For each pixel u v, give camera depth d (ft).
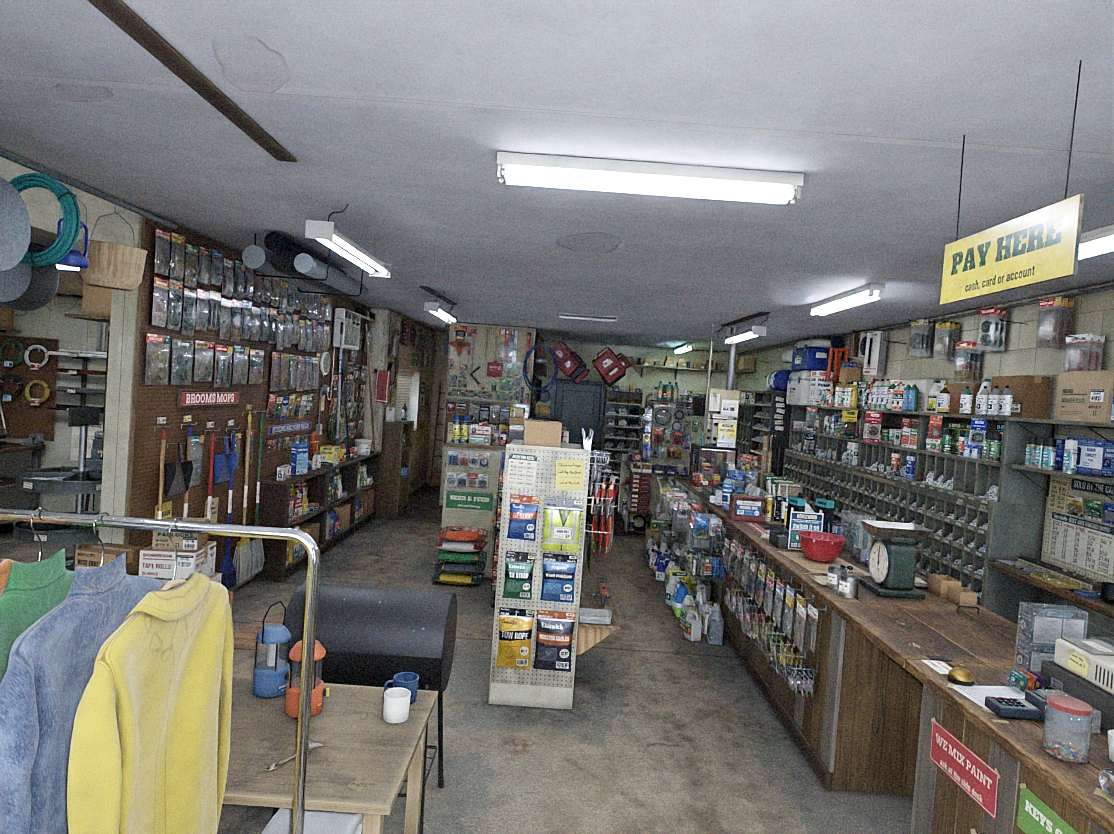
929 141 7.813
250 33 6.436
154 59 7.135
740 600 16.441
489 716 13.175
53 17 6.400
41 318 24.930
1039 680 8.024
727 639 18.317
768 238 12.882
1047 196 9.404
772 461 31.311
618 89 7.060
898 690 11.411
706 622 18.698
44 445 24.964
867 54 6.020
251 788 6.067
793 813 10.731
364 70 7.041
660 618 19.774
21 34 6.788
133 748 4.316
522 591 13.230
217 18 6.203
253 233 15.893
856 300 17.320
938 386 20.095
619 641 17.690
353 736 7.067
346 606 9.468
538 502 13.399
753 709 14.296
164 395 15.316
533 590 13.639
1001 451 16.589
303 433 23.773
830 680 11.677
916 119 7.265
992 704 7.419
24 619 4.699
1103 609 12.516
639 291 20.488
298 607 9.414
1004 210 10.160
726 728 13.376
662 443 32.503
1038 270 6.184
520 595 13.257
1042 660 8.144
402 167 10.166
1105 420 13.099
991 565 15.786
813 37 5.807
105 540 14.336
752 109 7.308
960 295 7.391
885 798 11.335
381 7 5.822
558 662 13.411
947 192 9.536
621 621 19.267
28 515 4.823
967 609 11.373
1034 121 7.111
